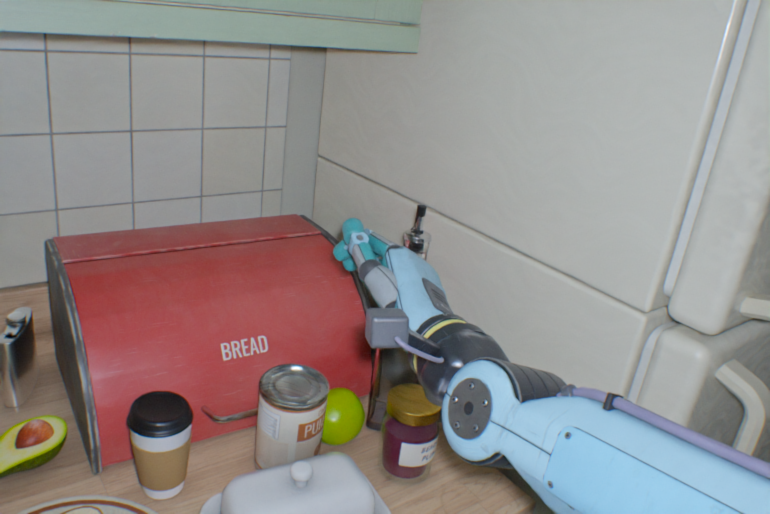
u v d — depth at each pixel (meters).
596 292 0.656
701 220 0.553
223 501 0.615
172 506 0.655
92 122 0.881
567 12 0.633
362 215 0.976
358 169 0.968
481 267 0.784
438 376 0.459
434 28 0.791
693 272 0.564
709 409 0.623
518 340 0.750
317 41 0.681
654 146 0.578
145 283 0.754
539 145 0.686
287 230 0.933
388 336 0.413
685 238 0.578
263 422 0.684
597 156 0.629
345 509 0.615
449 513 0.691
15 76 0.802
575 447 0.349
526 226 0.716
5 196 0.848
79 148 0.883
